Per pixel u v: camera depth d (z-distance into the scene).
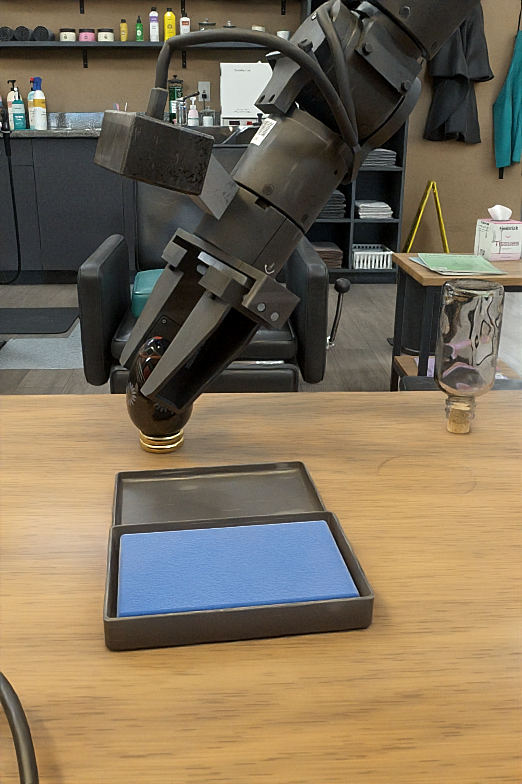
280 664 0.283
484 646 0.293
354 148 0.413
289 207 0.420
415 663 0.284
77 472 0.437
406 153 4.243
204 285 0.415
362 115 0.423
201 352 0.435
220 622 0.290
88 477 0.431
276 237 0.424
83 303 1.812
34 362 3.043
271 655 0.288
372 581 0.335
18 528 0.377
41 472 0.436
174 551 0.332
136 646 0.289
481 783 0.232
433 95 4.515
